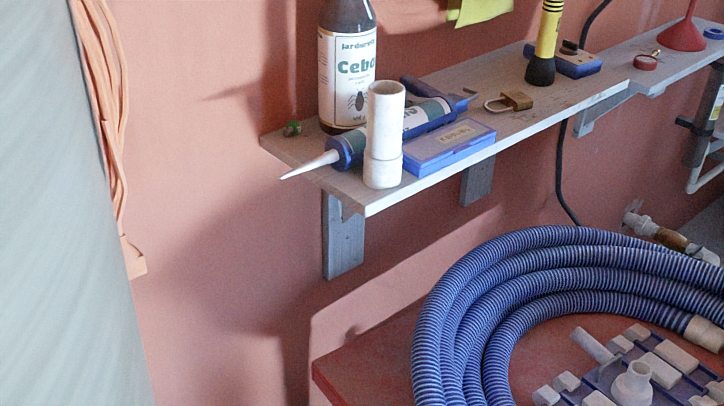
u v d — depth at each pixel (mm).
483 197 1634
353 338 1523
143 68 891
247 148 1070
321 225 1275
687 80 2177
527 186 1761
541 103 1198
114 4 828
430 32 1240
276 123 1088
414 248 1528
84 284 244
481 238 1719
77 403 238
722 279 1289
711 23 1892
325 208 1245
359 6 1096
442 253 1621
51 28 222
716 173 2505
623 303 1349
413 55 1237
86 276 247
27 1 201
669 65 1639
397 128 914
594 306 1354
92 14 756
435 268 1630
